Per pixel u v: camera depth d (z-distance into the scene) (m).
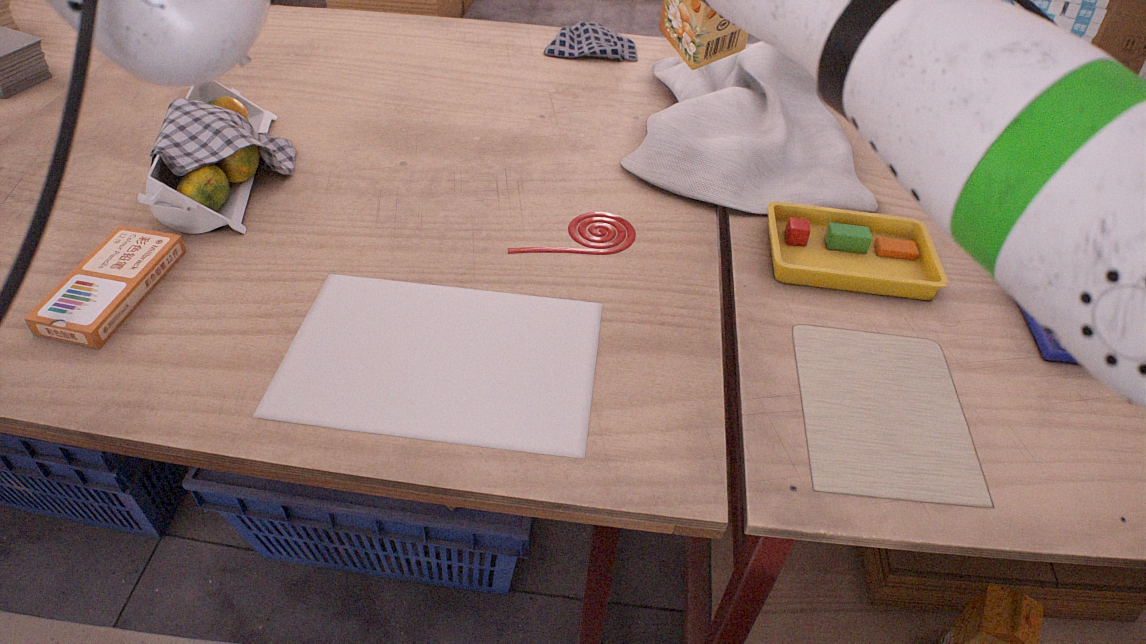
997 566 1.194
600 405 0.829
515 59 1.495
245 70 1.400
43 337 0.845
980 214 0.357
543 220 1.083
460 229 1.055
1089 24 1.317
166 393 0.798
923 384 0.882
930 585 1.210
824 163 1.214
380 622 1.378
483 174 1.165
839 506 0.747
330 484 0.757
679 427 0.813
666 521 0.735
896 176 0.415
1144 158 0.299
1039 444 0.823
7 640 0.663
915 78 0.377
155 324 0.875
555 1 3.866
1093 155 0.311
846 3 0.421
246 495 1.210
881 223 1.094
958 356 0.925
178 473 1.509
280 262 0.977
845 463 0.787
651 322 0.936
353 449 0.762
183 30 0.352
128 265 0.910
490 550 1.244
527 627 1.392
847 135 1.348
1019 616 1.012
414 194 1.113
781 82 1.416
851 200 1.142
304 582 1.424
